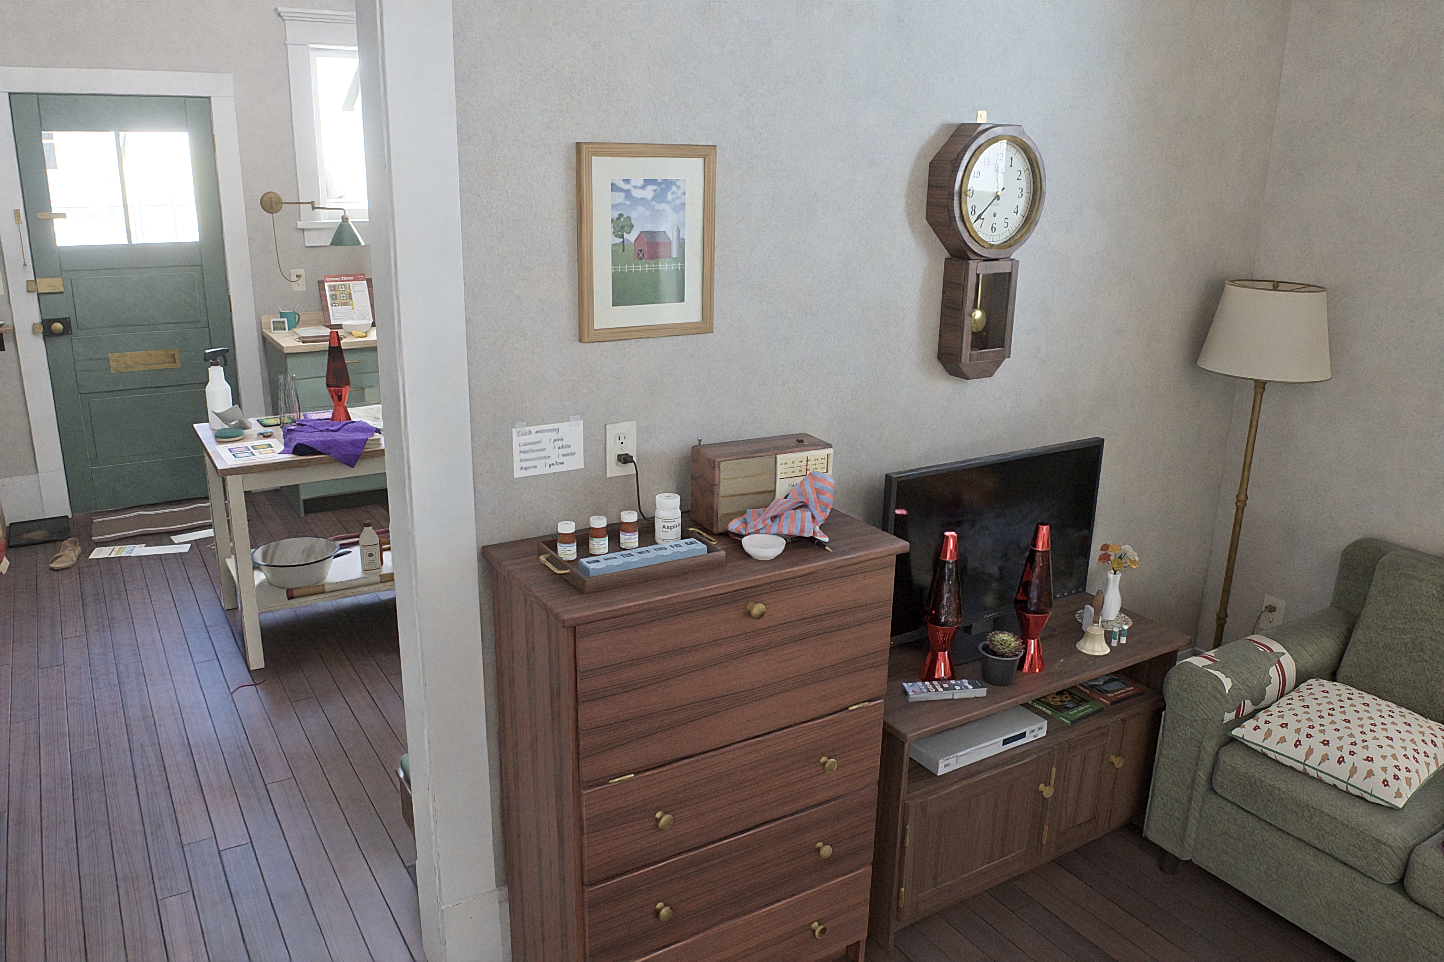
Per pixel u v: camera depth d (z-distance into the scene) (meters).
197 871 2.754
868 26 2.306
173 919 2.576
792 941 2.317
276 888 2.701
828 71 2.282
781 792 2.180
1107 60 2.709
